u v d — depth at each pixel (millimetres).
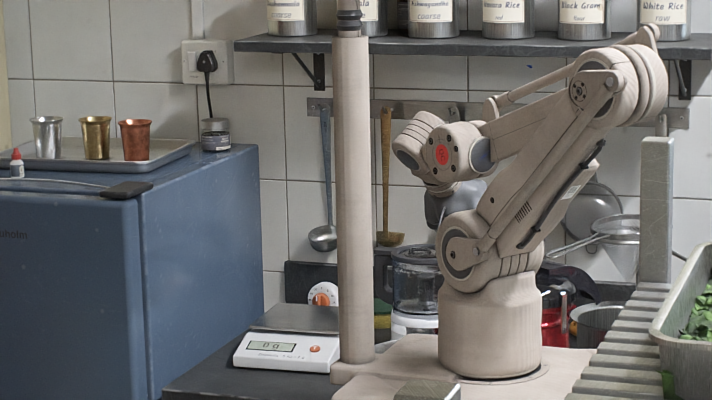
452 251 2180
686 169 3003
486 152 2199
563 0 2846
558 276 2612
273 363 2853
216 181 3052
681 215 3023
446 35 2938
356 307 2231
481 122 2234
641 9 2809
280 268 3338
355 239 2211
